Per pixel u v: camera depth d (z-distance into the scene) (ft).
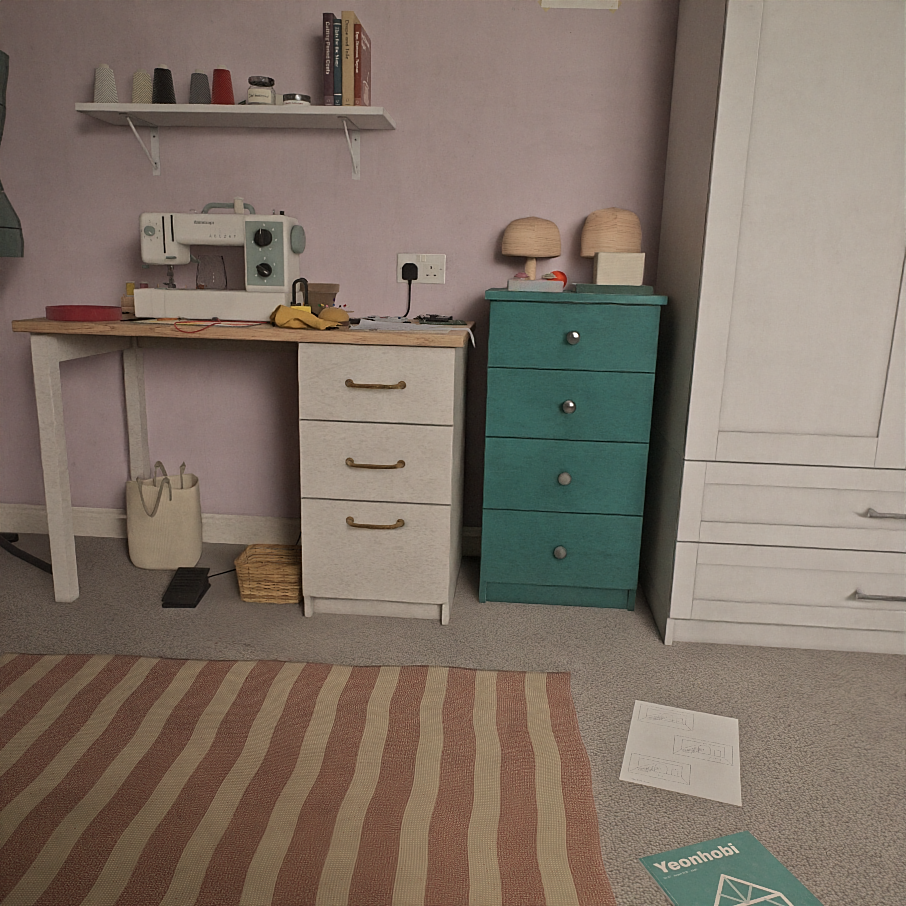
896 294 5.615
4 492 8.569
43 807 4.260
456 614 6.854
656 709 5.432
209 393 8.141
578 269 7.581
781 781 4.691
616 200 7.414
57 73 7.543
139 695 5.390
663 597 6.515
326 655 6.064
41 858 3.897
